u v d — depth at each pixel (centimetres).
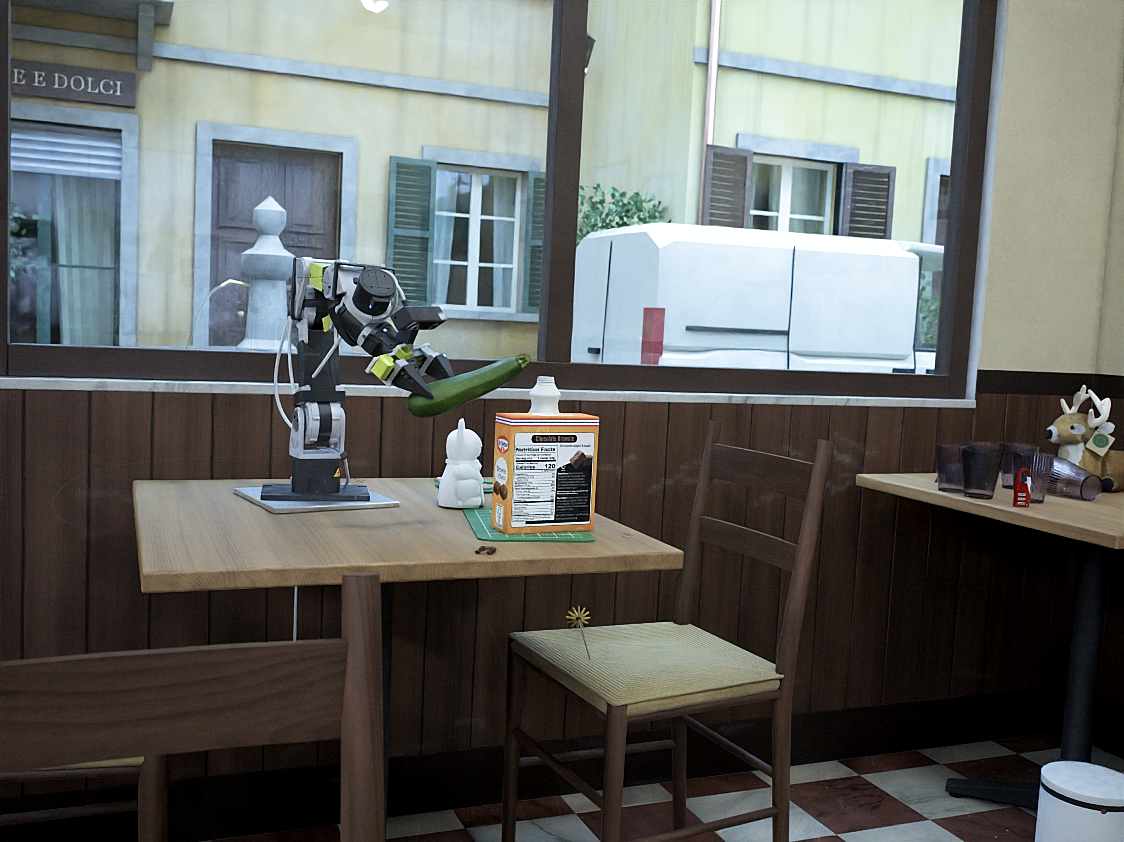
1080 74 285.1
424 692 234.6
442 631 234.6
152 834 152.3
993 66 279.0
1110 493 250.6
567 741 248.4
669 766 259.3
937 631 286.0
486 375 166.3
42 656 205.3
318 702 77.2
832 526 270.1
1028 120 280.2
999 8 277.3
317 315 186.9
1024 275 284.9
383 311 164.9
